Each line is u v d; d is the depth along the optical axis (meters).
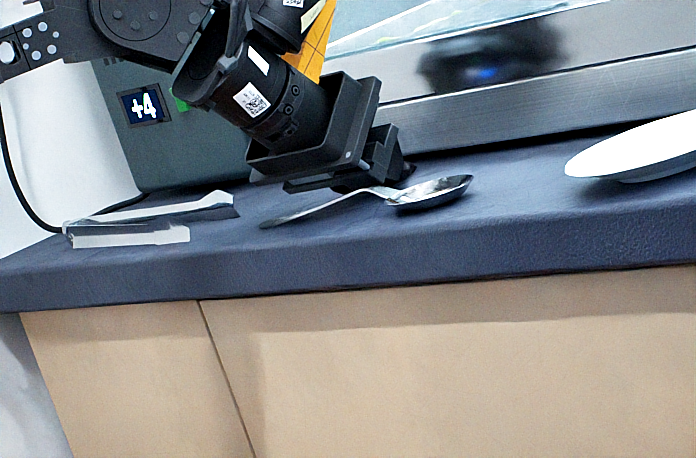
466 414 1.367
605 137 1.378
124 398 1.703
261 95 1.385
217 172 1.731
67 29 1.348
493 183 1.354
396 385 1.413
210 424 1.616
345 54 1.563
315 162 1.421
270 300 1.489
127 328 1.656
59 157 1.877
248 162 1.450
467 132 1.476
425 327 1.364
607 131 1.398
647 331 1.207
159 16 1.351
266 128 1.403
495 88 1.437
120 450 1.742
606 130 1.403
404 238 1.313
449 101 1.478
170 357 1.623
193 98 1.374
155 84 1.749
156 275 1.554
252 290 1.464
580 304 1.242
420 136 1.517
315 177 1.440
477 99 1.455
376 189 1.387
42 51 1.343
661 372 1.211
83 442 1.786
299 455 1.537
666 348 1.201
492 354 1.323
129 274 1.582
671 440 1.227
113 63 1.786
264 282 1.449
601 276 1.219
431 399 1.389
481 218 1.256
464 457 1.386
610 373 1.245
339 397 1.469
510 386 1.321
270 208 1.571
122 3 1.342
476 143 1.474
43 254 1.750
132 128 1.802
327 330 1.449
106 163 1.908
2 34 1.334
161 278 1.550
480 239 1.257
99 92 1.908
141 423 1.697
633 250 1.162
